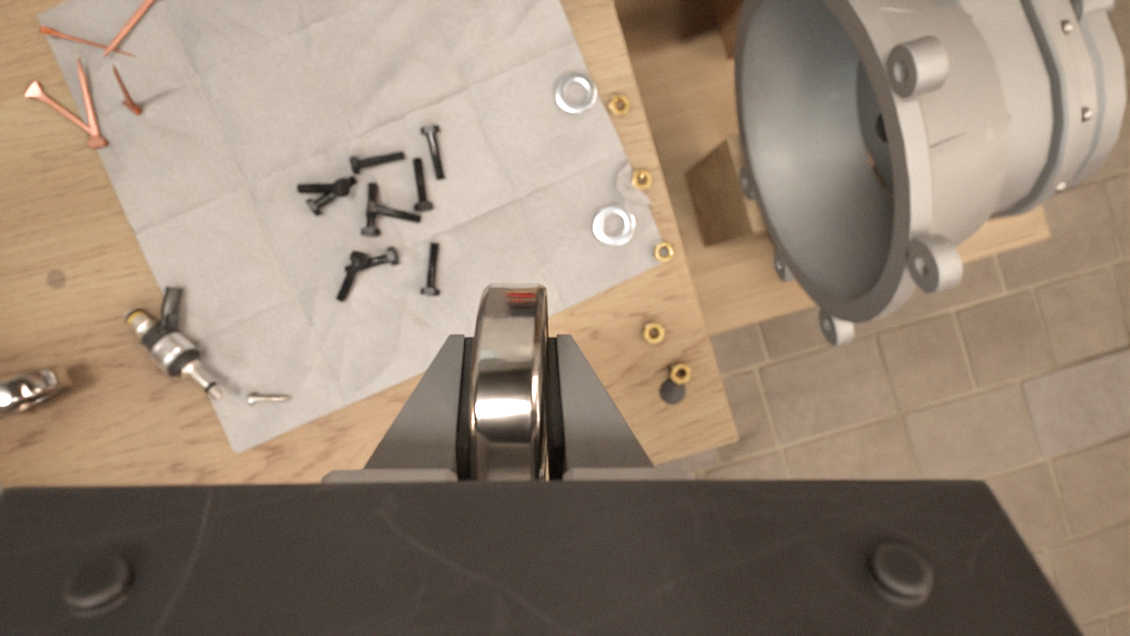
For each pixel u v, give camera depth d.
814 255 0.626
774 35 0.591
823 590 0.077
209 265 0.417
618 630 0.072
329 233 0.418
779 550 0.080
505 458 0.121
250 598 0.074
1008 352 1.052
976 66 0.442
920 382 1.051
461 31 0.416
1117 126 0.480
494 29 0.417
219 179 0.416
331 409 0.418
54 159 0.416
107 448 0.418
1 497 0.083
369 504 0.083
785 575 0.078
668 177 0.913
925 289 0.434
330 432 0.420
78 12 0.414
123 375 0.418
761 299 0.916
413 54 0.416
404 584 0.076
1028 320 1.052
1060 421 1.054
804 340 1.048
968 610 0.075
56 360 0.417
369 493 0.085
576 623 0.073
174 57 0.415
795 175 0.653
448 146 0.418
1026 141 0.472
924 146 0.412
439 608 0.074
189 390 0.419
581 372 0.135
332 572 0.076
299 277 0.417
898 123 0.411
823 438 1.051
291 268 0.418
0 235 0.416
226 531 0.080
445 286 0.419
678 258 0.422
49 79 0.415
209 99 0.416
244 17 0.415
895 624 0.074
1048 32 0.457
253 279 0.417
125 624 0.071
